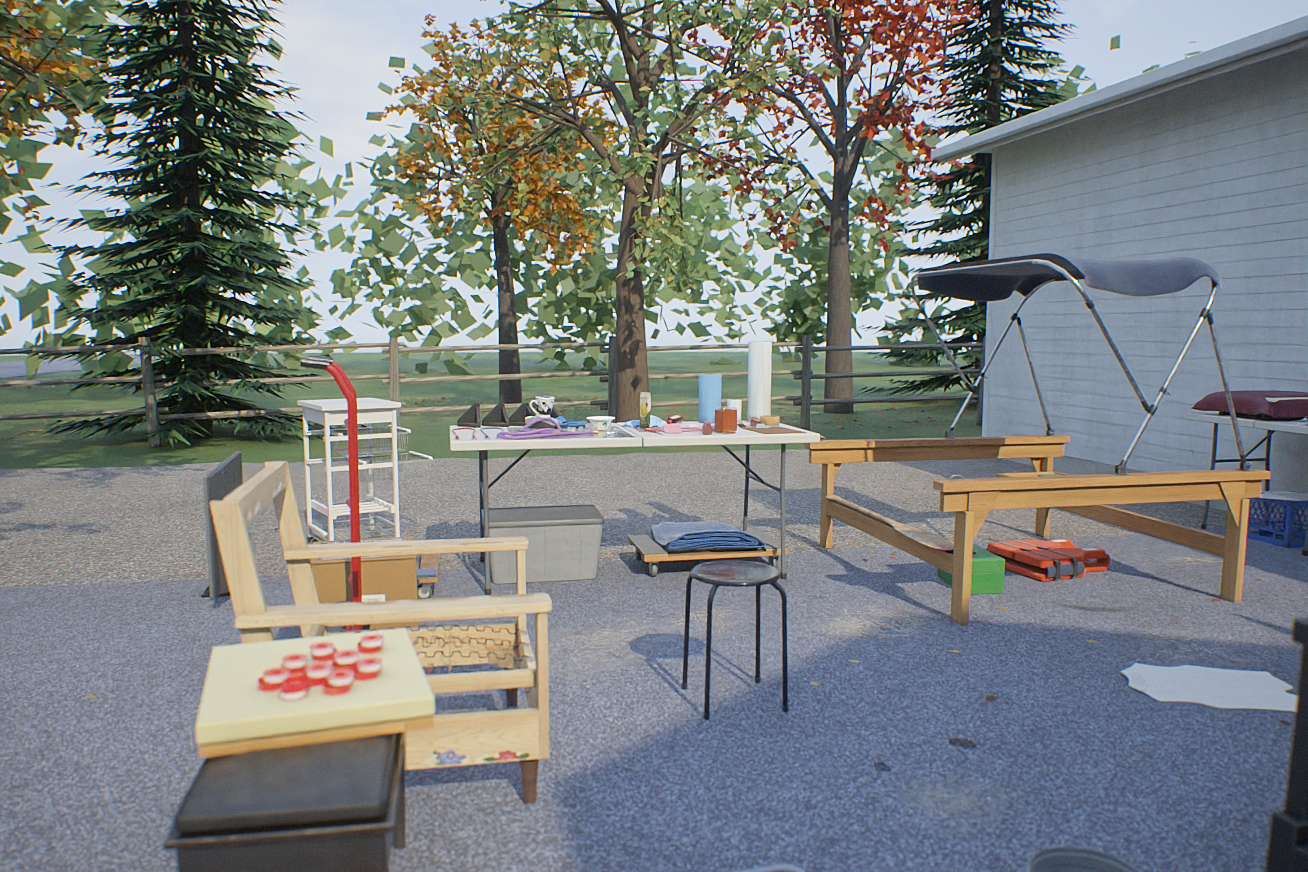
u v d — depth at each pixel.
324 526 6.052
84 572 4.833
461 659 3.136
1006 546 5.016
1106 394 7.874
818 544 5.595
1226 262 6.577
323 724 1.739
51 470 8.414
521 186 10.383
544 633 2.409
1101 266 4.149
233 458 4.711
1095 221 7.951
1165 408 7.208
